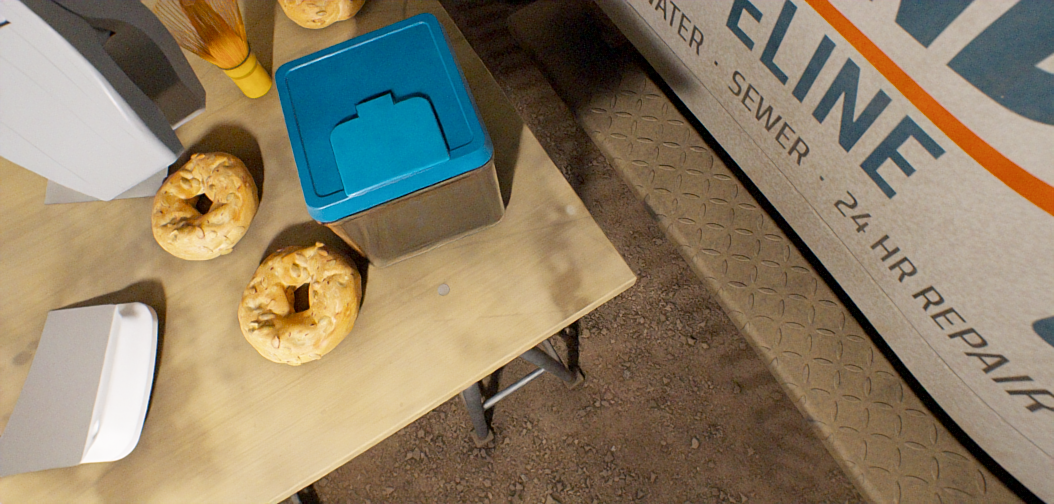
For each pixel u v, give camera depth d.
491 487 1.127
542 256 0.440
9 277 0.481
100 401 0.414
